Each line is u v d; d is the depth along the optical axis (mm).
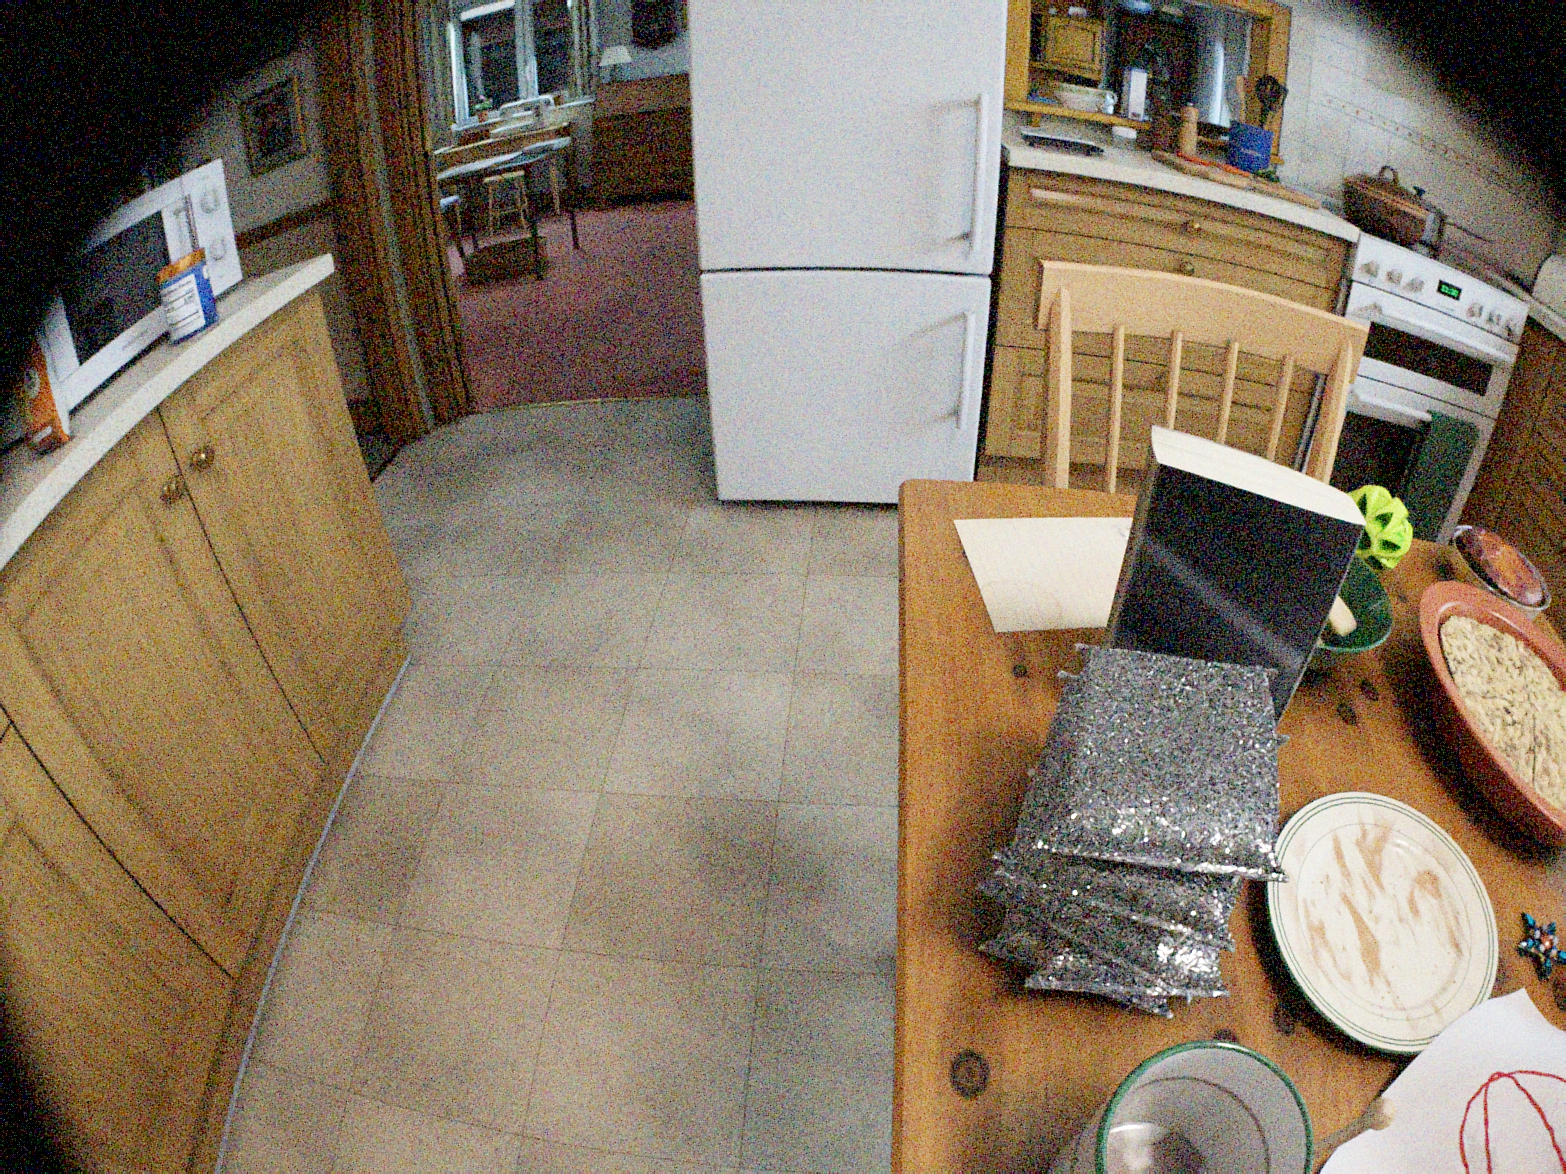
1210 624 397
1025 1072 338
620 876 1275
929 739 470
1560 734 415
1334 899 383
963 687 498
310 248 1868
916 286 1508
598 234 4229
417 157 1734
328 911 1195
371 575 1350
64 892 591
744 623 1682
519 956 1169
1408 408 1521
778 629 1669
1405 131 1420
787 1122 1014
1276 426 776
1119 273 686
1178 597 396
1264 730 307
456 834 1318
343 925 1180
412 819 1336
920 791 445
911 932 388
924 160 1298
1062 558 588
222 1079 911
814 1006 1133
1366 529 557
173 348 733
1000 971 373
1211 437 1772
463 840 1310
